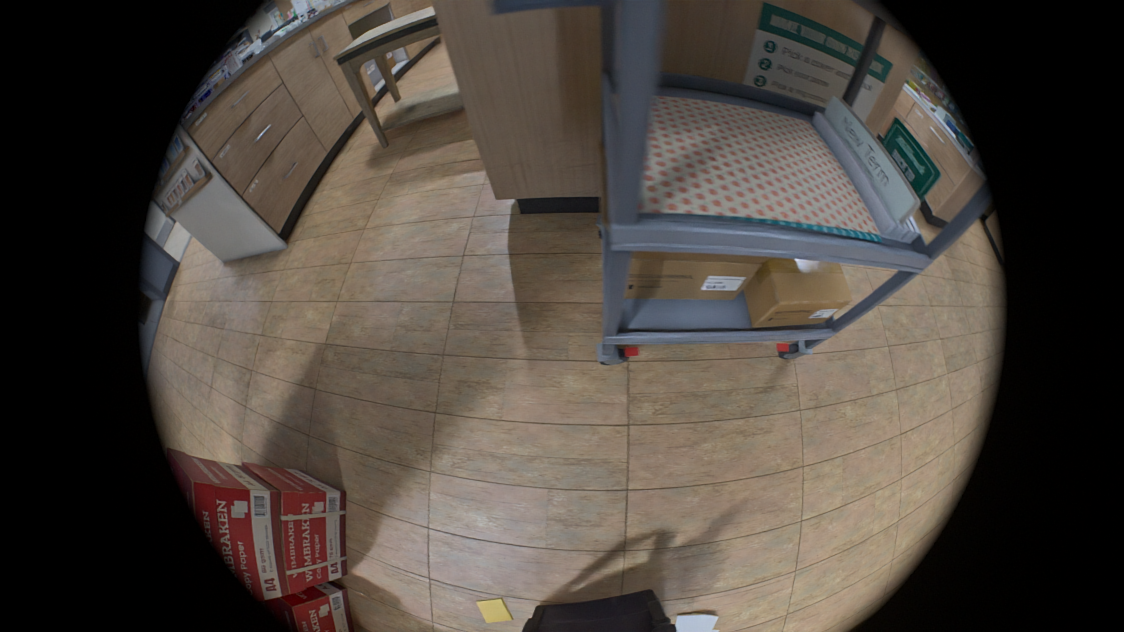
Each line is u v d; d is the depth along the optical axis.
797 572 0.495
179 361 0.892
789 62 0.442
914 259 0.285
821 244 0.301
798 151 0.402
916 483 0.503
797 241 0.303
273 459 0.699
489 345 0.861
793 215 0.340
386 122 1.300
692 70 0.531
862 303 0.467
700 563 0.567
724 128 0.423
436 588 0.557
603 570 0.585
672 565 0.575
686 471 0.685
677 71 0.540
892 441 0.605
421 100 1.361
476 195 1.118
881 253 0.292
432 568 0.586
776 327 0.623
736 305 0.653
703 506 0.639
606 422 0.756
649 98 0.181
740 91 0.479
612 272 0.395
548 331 0.870
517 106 0.653
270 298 1.006
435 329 0.892
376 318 0.921
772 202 0.350
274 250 1.132
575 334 0.861
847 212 0.343
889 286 0.384
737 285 0.598
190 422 0.721
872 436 0.633
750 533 0.585
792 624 0.402
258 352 0.891
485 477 0.707
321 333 0.911
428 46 2.126
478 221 1.059
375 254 1.038
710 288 0.616
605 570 0.585
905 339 0.748
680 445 0.715
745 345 0.813
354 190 1.235
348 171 1.323
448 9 0.402
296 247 1.120
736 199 0.353
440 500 0.678
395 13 1.436
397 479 0.701
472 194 1.122
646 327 0.646
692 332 0.604
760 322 0.598
